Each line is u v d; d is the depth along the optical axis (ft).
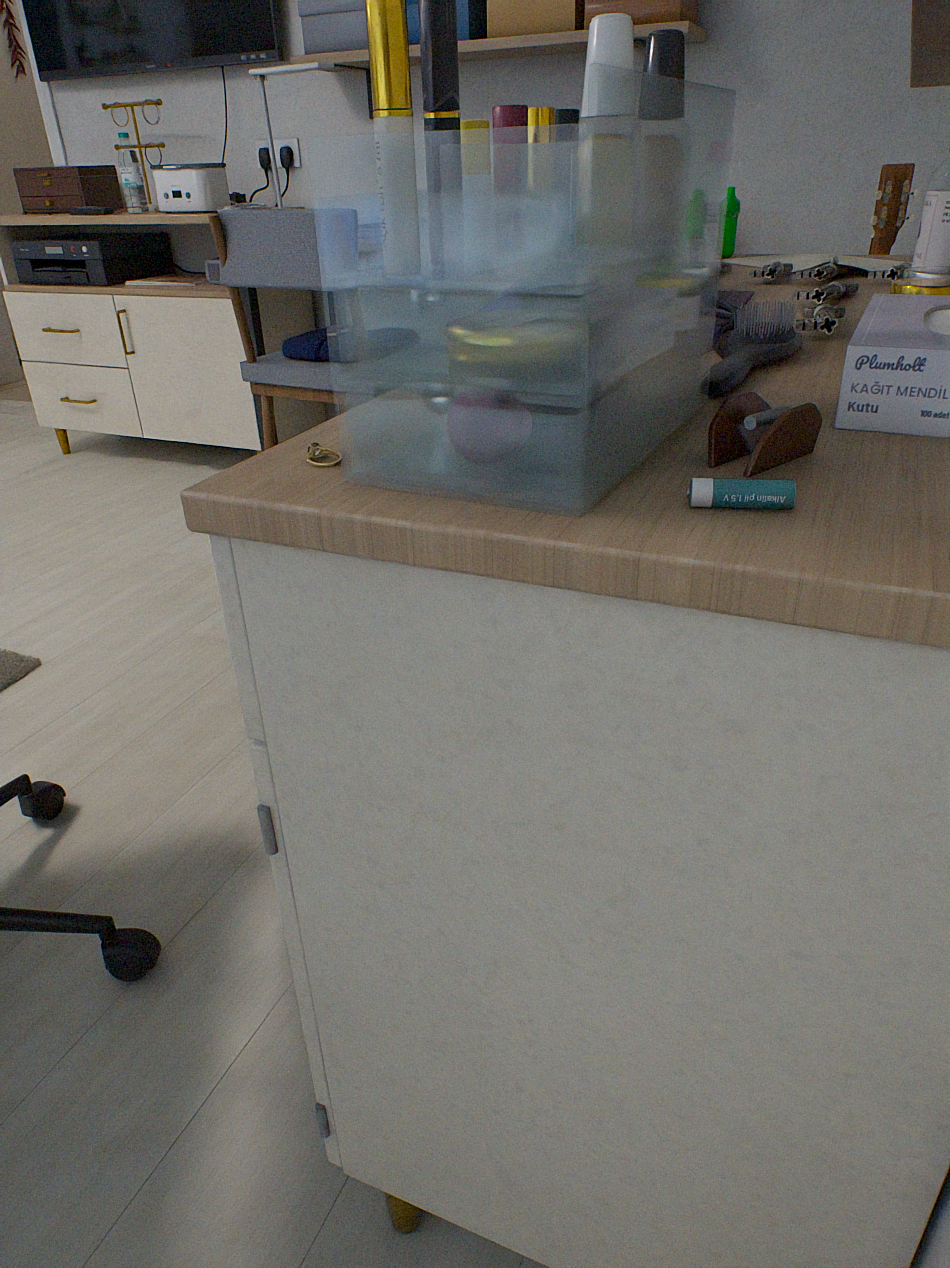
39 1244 2.772
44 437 11.293
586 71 1.408
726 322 2.639
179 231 9.798
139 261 9.445
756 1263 1.965
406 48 1.254
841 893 1.416
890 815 1.316
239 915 3.966
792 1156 1.753
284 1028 3.439
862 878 1.387
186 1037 3.417
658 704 1.393
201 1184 2.920
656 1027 1.741
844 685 1.251
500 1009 1.918
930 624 1.131
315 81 8.578
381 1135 2.386
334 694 1.678
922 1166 1.621
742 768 1.384
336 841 1.881
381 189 1.336
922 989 1.438
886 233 5.940
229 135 9.193
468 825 1.694
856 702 1.256
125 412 9.686
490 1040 1.985
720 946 1.574
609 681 1.410
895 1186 1.674
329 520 1.449
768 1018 1.607
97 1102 3.190
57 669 5.989
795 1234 1.862
